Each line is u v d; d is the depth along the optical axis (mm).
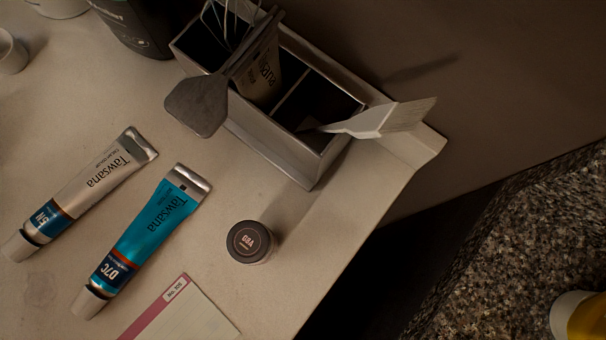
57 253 358
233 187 374
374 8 253
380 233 742
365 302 459
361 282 571
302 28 338
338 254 360
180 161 379
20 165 377
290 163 363
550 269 260
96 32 412
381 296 412
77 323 344
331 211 369
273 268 356
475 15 203
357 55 314
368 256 680
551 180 237
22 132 385
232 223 366
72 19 416
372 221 367
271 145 353
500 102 246
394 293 376
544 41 187
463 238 307
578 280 259
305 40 344
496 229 266
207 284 353
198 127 223
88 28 413
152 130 387
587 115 207
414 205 537
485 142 294
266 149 377
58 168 377
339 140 297
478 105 263
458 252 296
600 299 217
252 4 353
